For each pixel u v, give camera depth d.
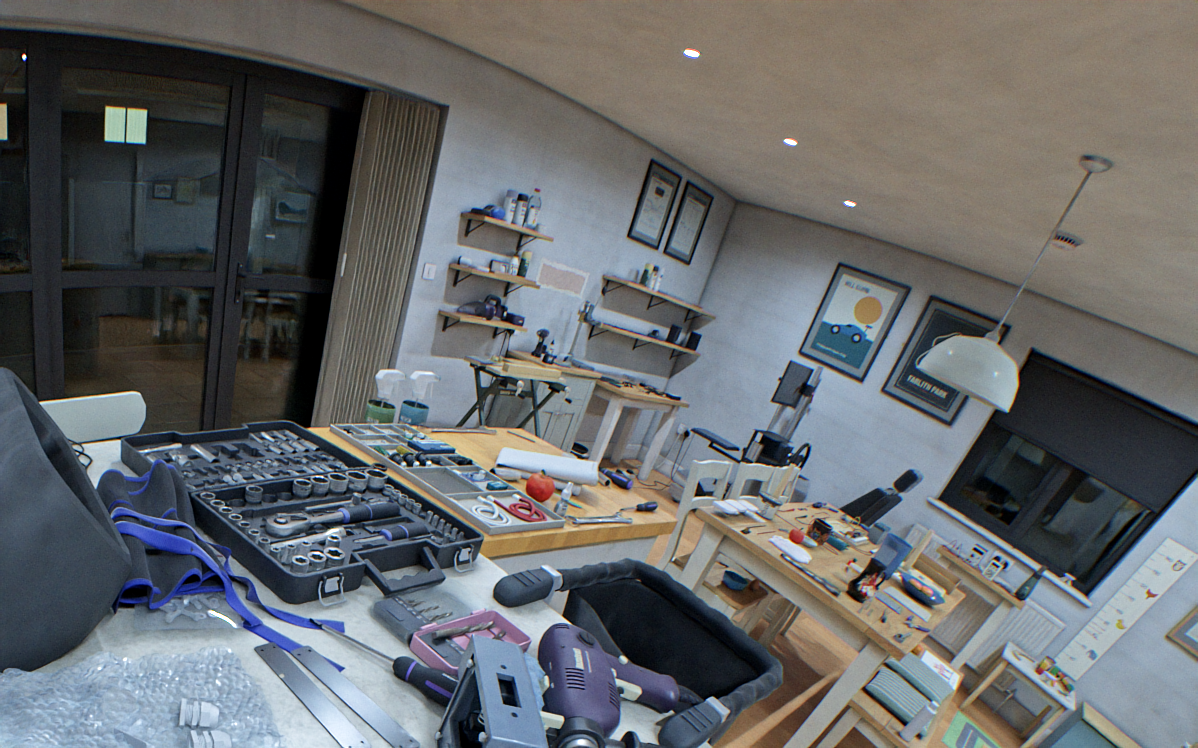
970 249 1.927
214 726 0.617
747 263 3.426
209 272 2.747
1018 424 2.341
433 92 2.208
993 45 0.686
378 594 0.845
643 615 1.024
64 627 0.632
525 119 2.433
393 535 0.917
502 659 0.555
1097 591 2.139
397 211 2.672
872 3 0.769
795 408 3.573
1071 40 0.549
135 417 1.255
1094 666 2.234
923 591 1.810
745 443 4.035
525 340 3.569
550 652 0.691
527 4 1.456
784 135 1.784
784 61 1.207
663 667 1.009
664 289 3.674
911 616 1.628
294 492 0.989
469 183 2.637
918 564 2.083
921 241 2.208
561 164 2.696
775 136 1.840
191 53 1.924
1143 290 1.248
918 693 1.775
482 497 1.164
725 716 0.687
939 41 0.771
